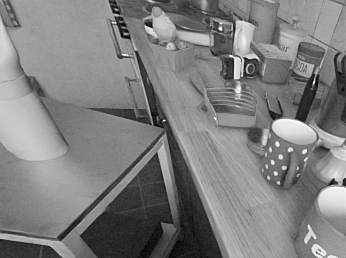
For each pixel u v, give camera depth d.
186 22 0.786
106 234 0.904
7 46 0.400
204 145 0.397
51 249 1.062
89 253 0.495
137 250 0.881
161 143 0.702
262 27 0.908
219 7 1.399
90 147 0.576
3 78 0.407
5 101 0.424
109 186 0.504
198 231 0.861
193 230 0.995
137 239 0.912
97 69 1.737
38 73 1.622
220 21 0.709
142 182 1.444
